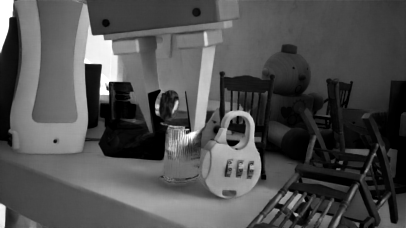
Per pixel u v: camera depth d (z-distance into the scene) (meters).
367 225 0.307
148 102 0.431
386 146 0.429
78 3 0.544
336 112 0.432
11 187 0.494
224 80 0.473
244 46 1.136
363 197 0.305
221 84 0.473
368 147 0.472
